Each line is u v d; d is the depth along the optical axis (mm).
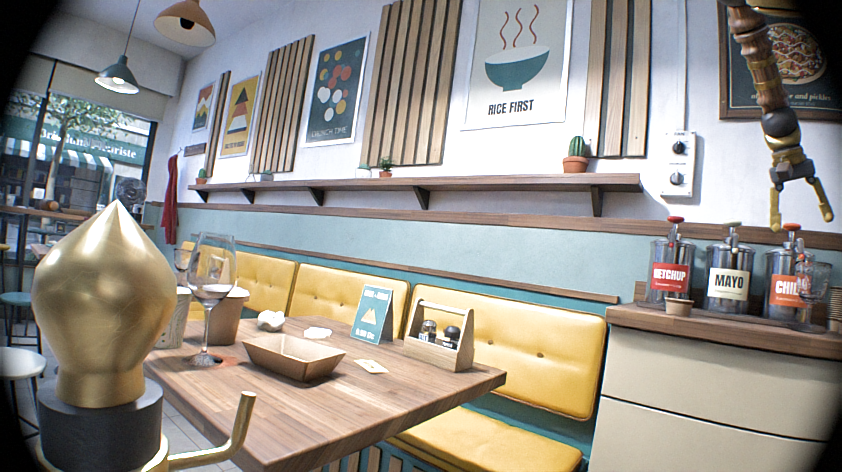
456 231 1643
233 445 191
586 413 1153
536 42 1499
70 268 119
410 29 1879
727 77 1095
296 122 2363
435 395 662
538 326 1283
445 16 1769
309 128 2307
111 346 128
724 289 941
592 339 1182
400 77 1892
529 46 1515
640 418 772
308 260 2141
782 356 636
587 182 1226
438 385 718
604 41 1325
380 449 1159
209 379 581
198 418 473
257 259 2313
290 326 1050
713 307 958
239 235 2678
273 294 2144
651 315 765
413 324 923
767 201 1026
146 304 134
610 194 1299
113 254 129
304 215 2262
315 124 2276
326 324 1143
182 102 3628
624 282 1249
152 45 3349
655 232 1201
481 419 1299
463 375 804
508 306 1360
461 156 1664
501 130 1563
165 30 1530
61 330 118
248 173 2644
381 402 599
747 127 1068
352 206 2031
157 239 3642
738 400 672
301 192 2300
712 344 710
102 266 124
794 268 848
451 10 1740
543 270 1411
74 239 126
